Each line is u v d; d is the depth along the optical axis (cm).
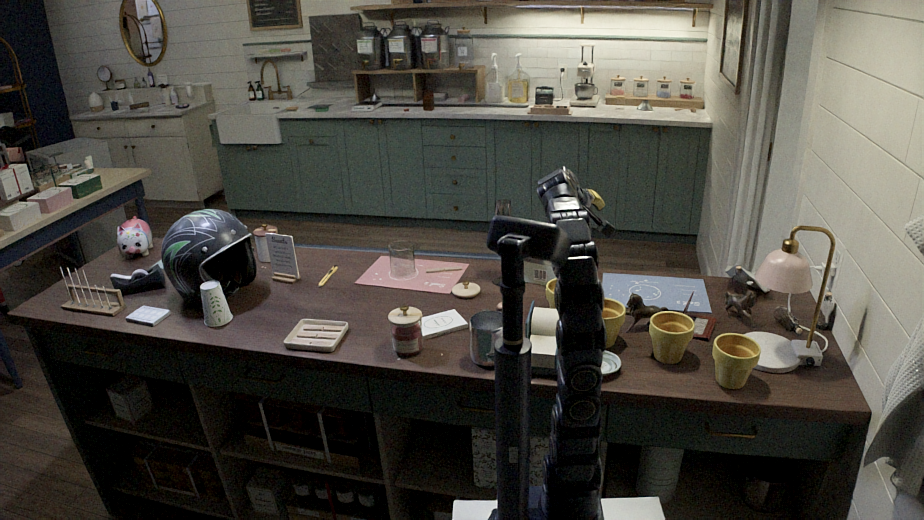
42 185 312.9
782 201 281.8
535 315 142.9
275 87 496.5
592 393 88.4
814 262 168.8
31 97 509.9
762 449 137.7
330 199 465.9
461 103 442.8
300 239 451.5
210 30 487.7
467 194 439.2
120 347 170.3
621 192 414.2
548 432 148.6
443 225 461.1
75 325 162.9
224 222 164.7
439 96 452.1
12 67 485.2
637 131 393.4
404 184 447.1
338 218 477.9
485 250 424.4
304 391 160.3
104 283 186.4
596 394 88.5
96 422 196.1
